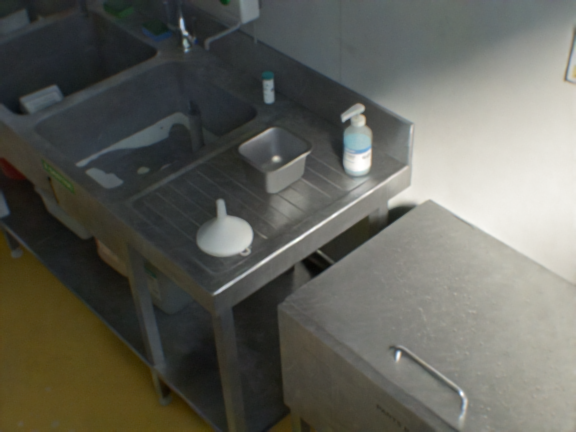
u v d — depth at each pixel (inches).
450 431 67.12
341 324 74.90
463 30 76.35
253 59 102.83
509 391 69.04
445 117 83.66
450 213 86.33
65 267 118.91
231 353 86.03
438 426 67.50
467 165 84.70
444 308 75.94
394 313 75.68
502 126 78.57
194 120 103.48
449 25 77.31
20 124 98.70
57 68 120.69
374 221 94.36
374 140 92.91
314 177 90.24
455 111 82.21
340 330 74.39
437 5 77.21
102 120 105.61
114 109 106.12
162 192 89.13
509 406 67.96
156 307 112.77
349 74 91.53
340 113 95.11
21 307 125.25
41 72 119.20
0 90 116.07
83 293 115.07
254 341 107.92
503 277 78.57
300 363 80.09
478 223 87.78
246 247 82.06
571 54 68.98
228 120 105.52
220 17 104.86
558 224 79.38
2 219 126.92
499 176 82.09
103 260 119.73
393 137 90.21
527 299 76.45
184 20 110.37
